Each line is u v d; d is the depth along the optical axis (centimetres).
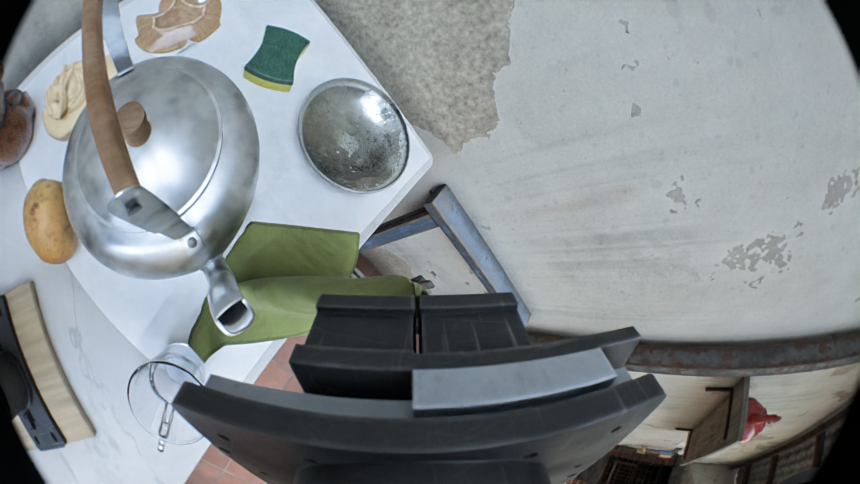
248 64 24.2
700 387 52.5
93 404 9.4
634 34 19.6
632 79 23.6
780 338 22.8
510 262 64.3
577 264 51.8
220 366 22.4
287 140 30.3
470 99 39.2
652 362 48.5
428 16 31.5
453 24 30.9
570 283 57.3
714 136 20.3
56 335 7.8
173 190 12.4
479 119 41.1
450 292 96.4
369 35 38.3
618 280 47.7
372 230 38.0
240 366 24.0
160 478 12.2
